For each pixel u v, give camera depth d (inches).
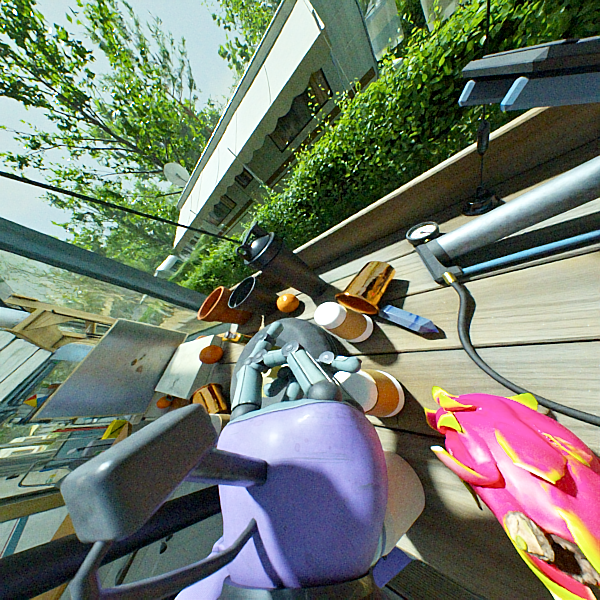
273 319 20.02
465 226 8.68
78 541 9.60
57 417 29.13
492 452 4.14
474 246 8.70
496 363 7.07
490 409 4.93
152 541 11.27
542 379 6.16
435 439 7.12
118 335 37.92
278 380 6.30
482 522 5.50
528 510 3.30
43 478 111.58
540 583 4.55
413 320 9.02
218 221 206.72
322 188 79.16
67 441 139.27
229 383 18.99
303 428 2.92
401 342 9.82
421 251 11.38
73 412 30.42
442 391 6.26
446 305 9.33
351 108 66.03
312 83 108.44
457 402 5.19
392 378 8.59
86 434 146.92
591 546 2.73
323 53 66.18
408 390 8.48
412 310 10.36
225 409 15.36
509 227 7.71
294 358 4.71
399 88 51.77
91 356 34.09
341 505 2.32
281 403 3.73
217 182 116.90
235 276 162.83
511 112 56.01
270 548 2.07
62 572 8.79
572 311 6.52
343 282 15.59
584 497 3.29
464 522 5.70
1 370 84.68
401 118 58.24
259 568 2.02
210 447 2.00
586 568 2.88
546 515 3.18
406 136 61.62
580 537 2.81
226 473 2.10
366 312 12.10
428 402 7.78
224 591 2.08
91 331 50.21
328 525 2.18
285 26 89.91
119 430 109.47
